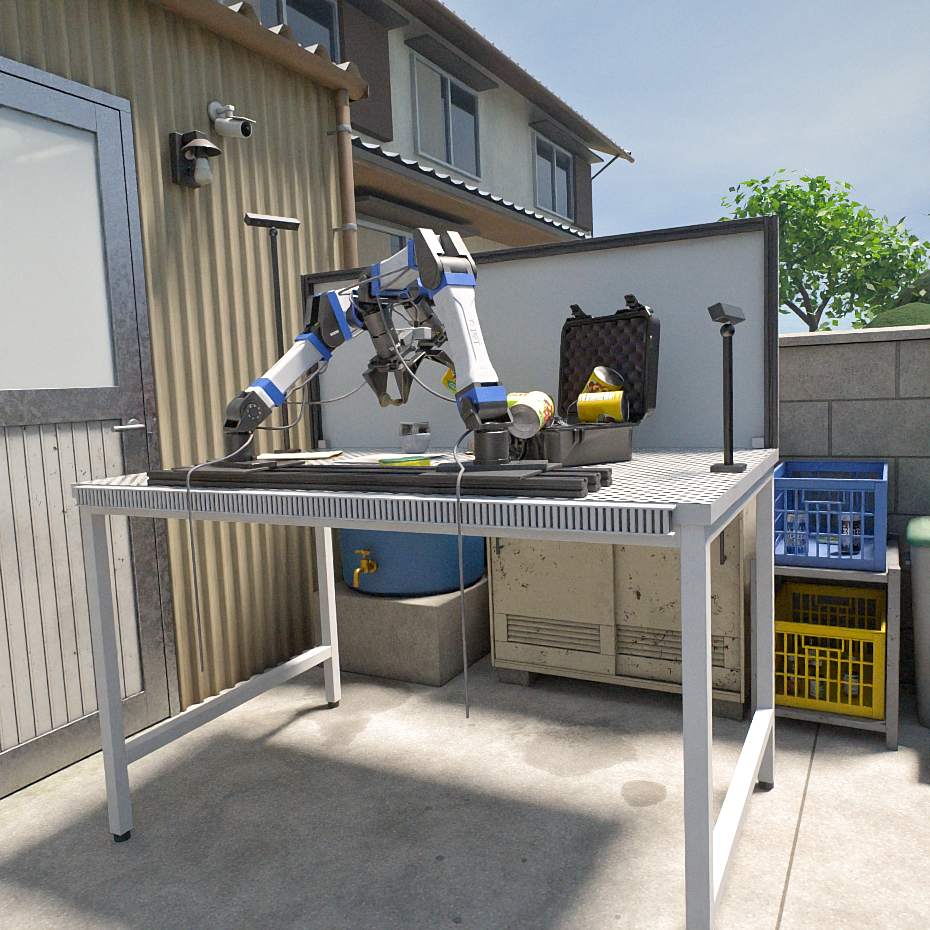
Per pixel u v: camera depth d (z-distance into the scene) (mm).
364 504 1419
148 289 2544
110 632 1878
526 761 2238
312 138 3268
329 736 2453
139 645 2543
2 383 2143
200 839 1915
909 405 2570
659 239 2020
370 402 2519
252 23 2748
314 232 3296
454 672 2889
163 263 2600
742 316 1562
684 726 1233
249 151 2950
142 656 2543
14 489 2174
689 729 1230
